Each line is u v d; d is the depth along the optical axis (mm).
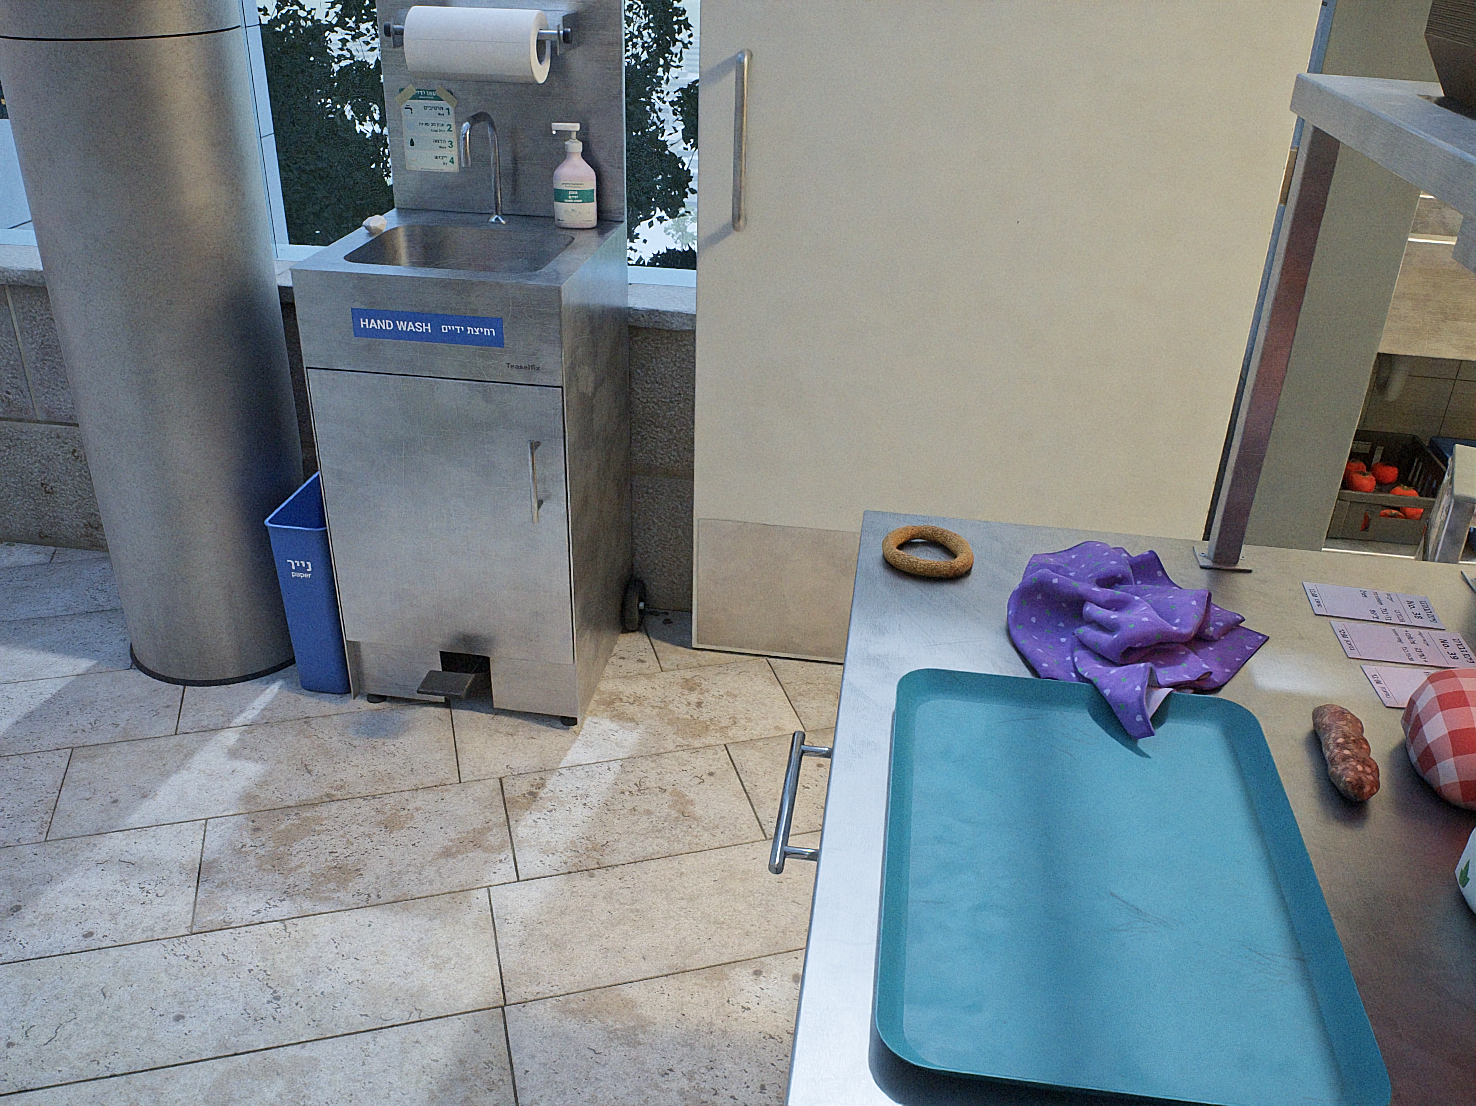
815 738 2371
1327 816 821
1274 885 757
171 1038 1703
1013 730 894
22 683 2445
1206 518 2319
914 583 1087
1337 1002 668
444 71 2079
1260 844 790
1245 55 1935
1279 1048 647
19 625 2635
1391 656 1000
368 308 2001
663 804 2186
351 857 2040
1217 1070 633
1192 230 2075
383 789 2197
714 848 2093
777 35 2026
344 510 2192
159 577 2347
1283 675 973
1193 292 2124
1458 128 725
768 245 2195
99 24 1878
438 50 2053
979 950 705
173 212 2047
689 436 2569
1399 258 2078
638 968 1850
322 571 2303
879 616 1036
